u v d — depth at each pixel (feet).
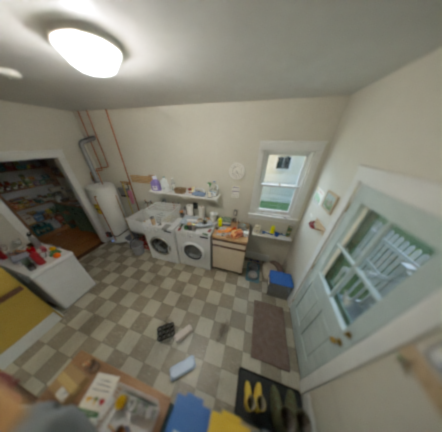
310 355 4.749
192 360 5.310
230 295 7.767
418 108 2.603
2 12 1.845
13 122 6.490
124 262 9.776
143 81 3.969
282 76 3.564
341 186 4.546
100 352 5.633
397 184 2.684
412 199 2.387
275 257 9.626
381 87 3.576
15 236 7.088
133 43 2.409
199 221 8.317
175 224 8.567
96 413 3.518
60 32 2.036
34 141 7.176
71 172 8.754
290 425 3.766
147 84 4.180
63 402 3.487
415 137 2.570
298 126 5.753
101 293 7.791
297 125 5.746
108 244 11.435
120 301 7.416
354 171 4.051
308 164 6.374
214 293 7.859
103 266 9.449
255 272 8.927
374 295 2.860
